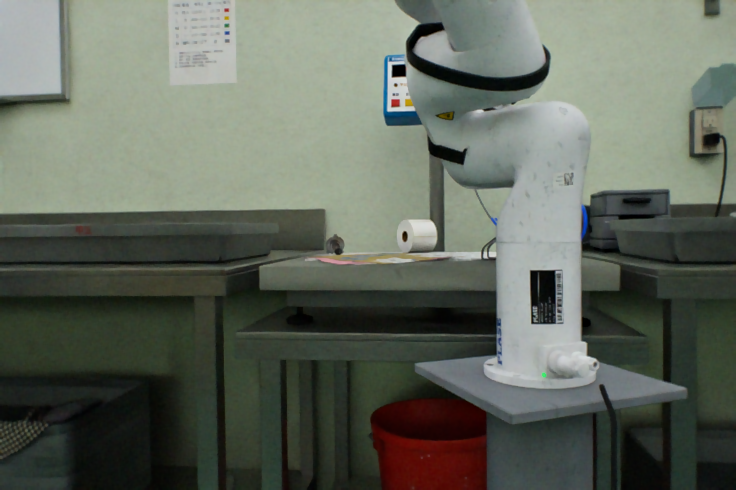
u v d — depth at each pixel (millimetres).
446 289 978
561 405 568
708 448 1381
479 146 681
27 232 1116
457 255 1224
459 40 595
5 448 1215
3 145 1859
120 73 1805
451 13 578
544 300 637
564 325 640
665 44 1611
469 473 1189
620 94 1629
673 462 900
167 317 1810
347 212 1732
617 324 998
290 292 1042
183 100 1783
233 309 1783
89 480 1278
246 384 1786
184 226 1077
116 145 1813
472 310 1184
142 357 1824
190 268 956
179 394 1813
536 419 556
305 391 1689
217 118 1772
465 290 974
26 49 1821
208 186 1781
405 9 792
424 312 1164
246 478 1685
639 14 1617
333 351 948
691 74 1605
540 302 638
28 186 1853
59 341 1856
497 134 663
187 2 1771
